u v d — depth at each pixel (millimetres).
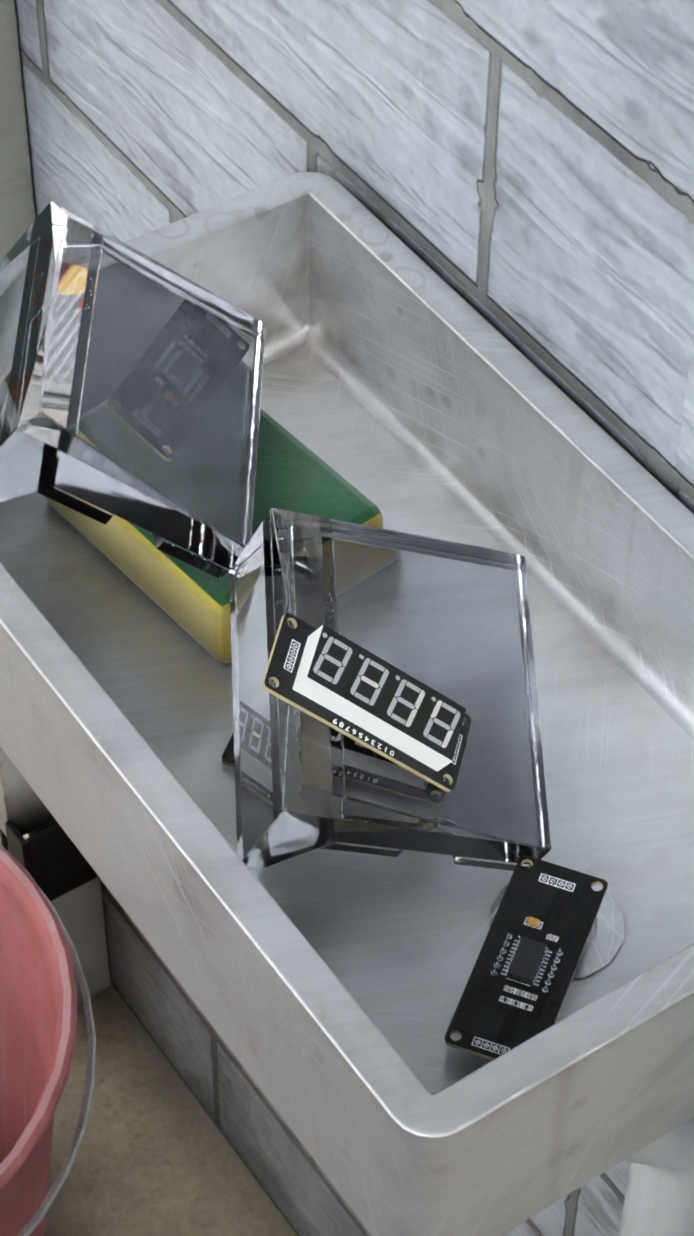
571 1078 673
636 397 809
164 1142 1539
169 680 836
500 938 755
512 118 802
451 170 847
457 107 827
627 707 830
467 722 778
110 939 1575
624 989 682
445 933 771
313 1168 1421
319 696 749
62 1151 1534
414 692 761
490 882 783
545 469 843
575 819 800
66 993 1274
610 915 774
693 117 723
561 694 834
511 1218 707
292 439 868
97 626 851
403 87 851
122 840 754
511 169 815
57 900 1522
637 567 819
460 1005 742
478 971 748
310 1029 682
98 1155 1533
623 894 781
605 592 843
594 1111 694
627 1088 697
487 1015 739
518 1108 666
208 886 704
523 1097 663
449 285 880
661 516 799
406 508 889
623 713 828
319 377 933
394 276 876
